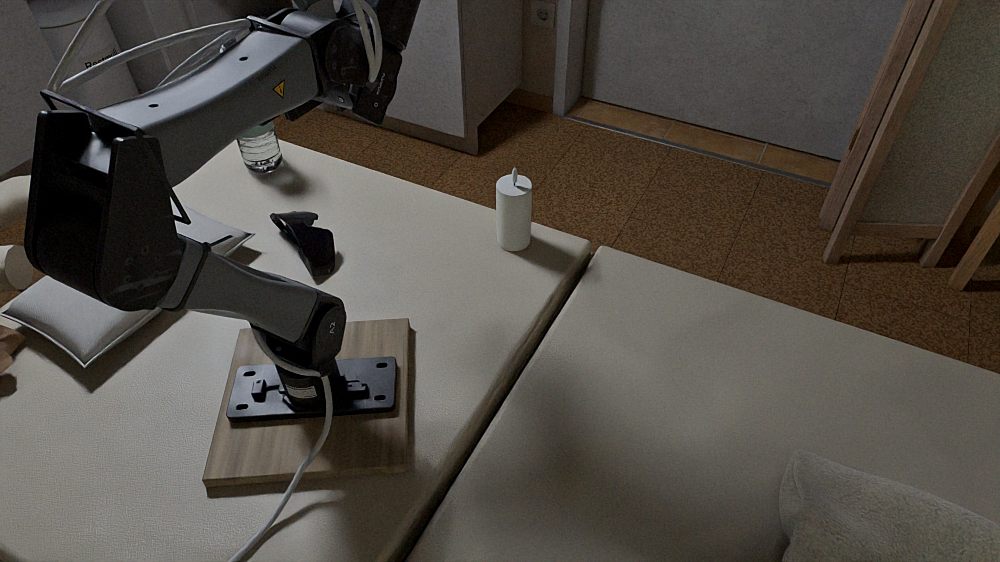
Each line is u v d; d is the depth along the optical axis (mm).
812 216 2019
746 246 1929
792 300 1780
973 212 1871
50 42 2136
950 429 784
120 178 441
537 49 2304
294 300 661
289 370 727
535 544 692
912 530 644
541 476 746
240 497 731
